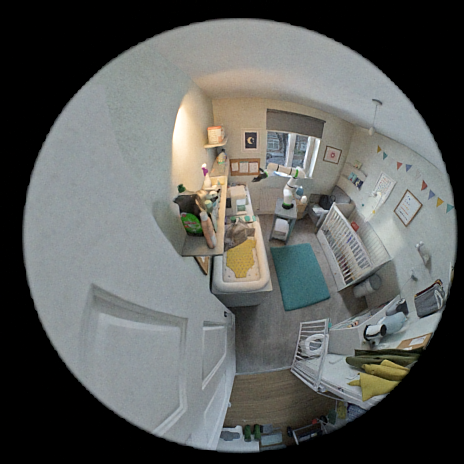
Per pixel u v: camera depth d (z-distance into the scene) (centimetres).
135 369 5.6
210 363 30.3
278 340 126.5
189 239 59.5
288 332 132.3
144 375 6.1
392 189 84.4
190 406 8.7
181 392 10.3
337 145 150.8
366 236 149.2
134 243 11.7
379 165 96.4
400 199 73.7
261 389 78.7
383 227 113.4
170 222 45.9
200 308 32.1
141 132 21.5
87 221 5.3
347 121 107.9
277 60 19.2
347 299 146.7
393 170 72.9
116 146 6.7
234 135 155.2
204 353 27.9
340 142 144.6
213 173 120.8
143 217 13.4
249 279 98.8
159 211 37.9
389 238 101.7
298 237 238.6
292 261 204.3
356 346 56.0
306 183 223.4
